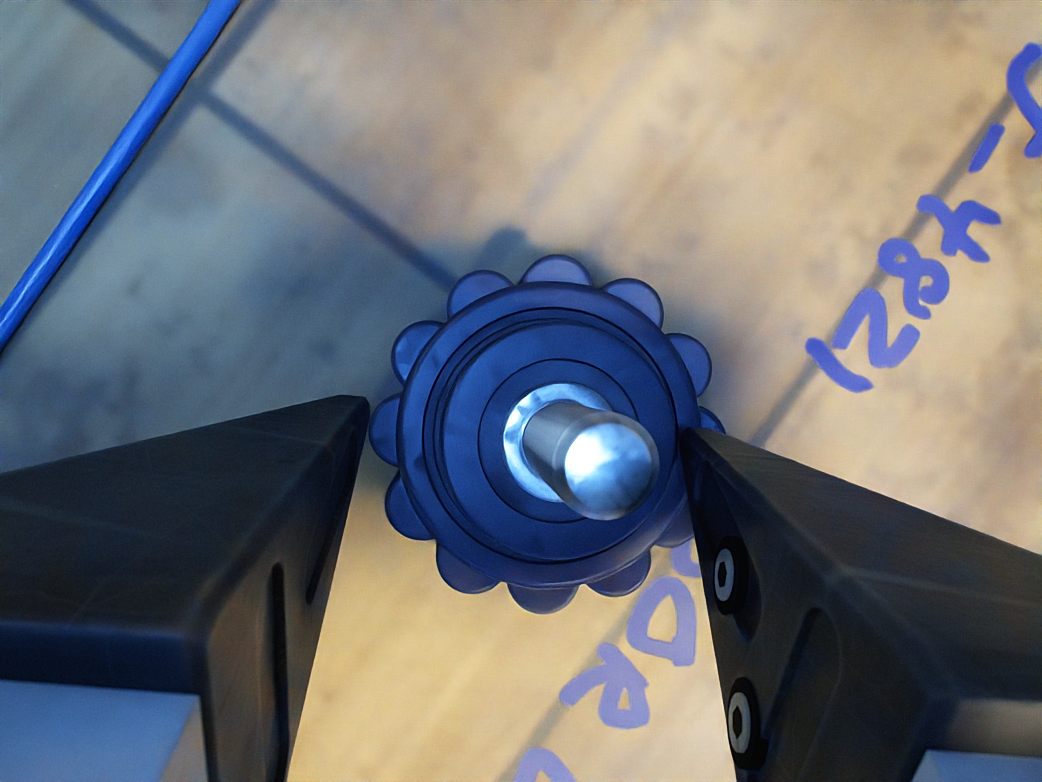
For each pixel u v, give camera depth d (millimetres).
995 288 127
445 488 106
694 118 122
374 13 117
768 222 124
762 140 123
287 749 68
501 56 119
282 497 61
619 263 122
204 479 63
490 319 105
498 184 120
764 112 123
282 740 68
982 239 127
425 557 121
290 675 66
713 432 101
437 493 106
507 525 99
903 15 124
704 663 126
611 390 100
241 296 117
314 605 74
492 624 123
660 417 100
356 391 119
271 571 59
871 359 125
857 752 52
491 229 120
